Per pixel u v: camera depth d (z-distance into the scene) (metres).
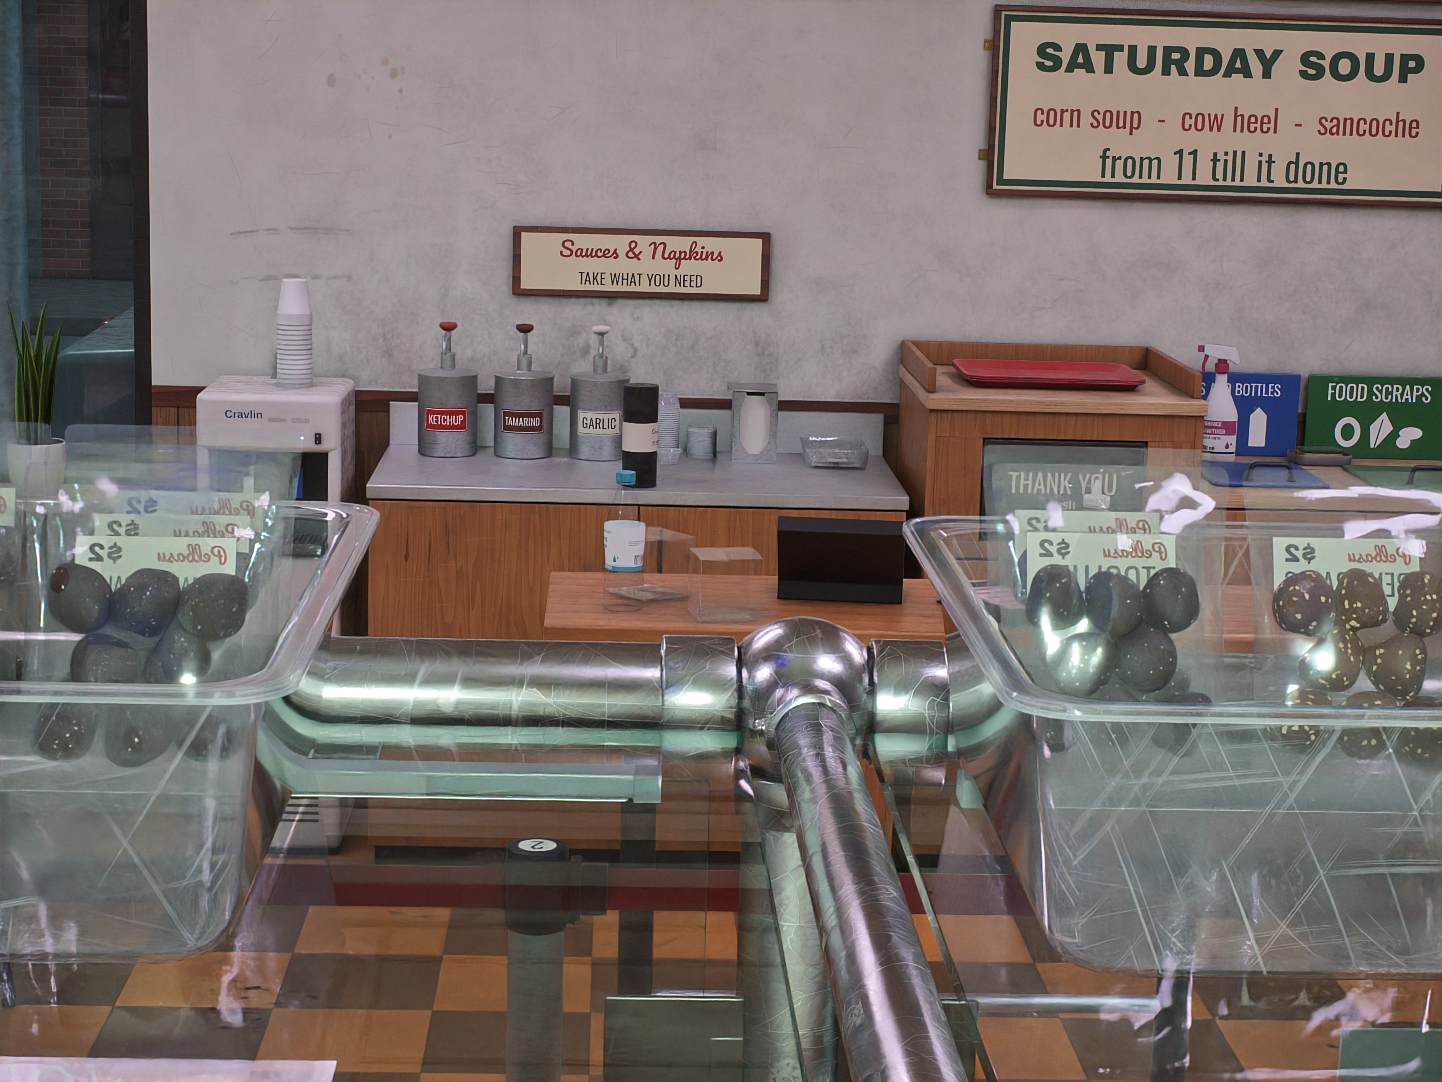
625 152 5.888
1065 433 5.488
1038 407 5.462
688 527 5.473
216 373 5.946
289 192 5.873
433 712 1.113
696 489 5.491
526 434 5.803
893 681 1.121
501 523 5.453
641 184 5.904
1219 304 6.017
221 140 5.844
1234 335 6.032
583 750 1.130
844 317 5.984
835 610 4.154
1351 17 5.881
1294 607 1.017
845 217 5.939
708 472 5.716
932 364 5.539
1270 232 5.989
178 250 5.888
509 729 1.118
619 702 1.116
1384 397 6.053
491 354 5.965
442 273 5.924
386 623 5.485
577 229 5.903
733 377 6.000
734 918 5.466
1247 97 5.912
